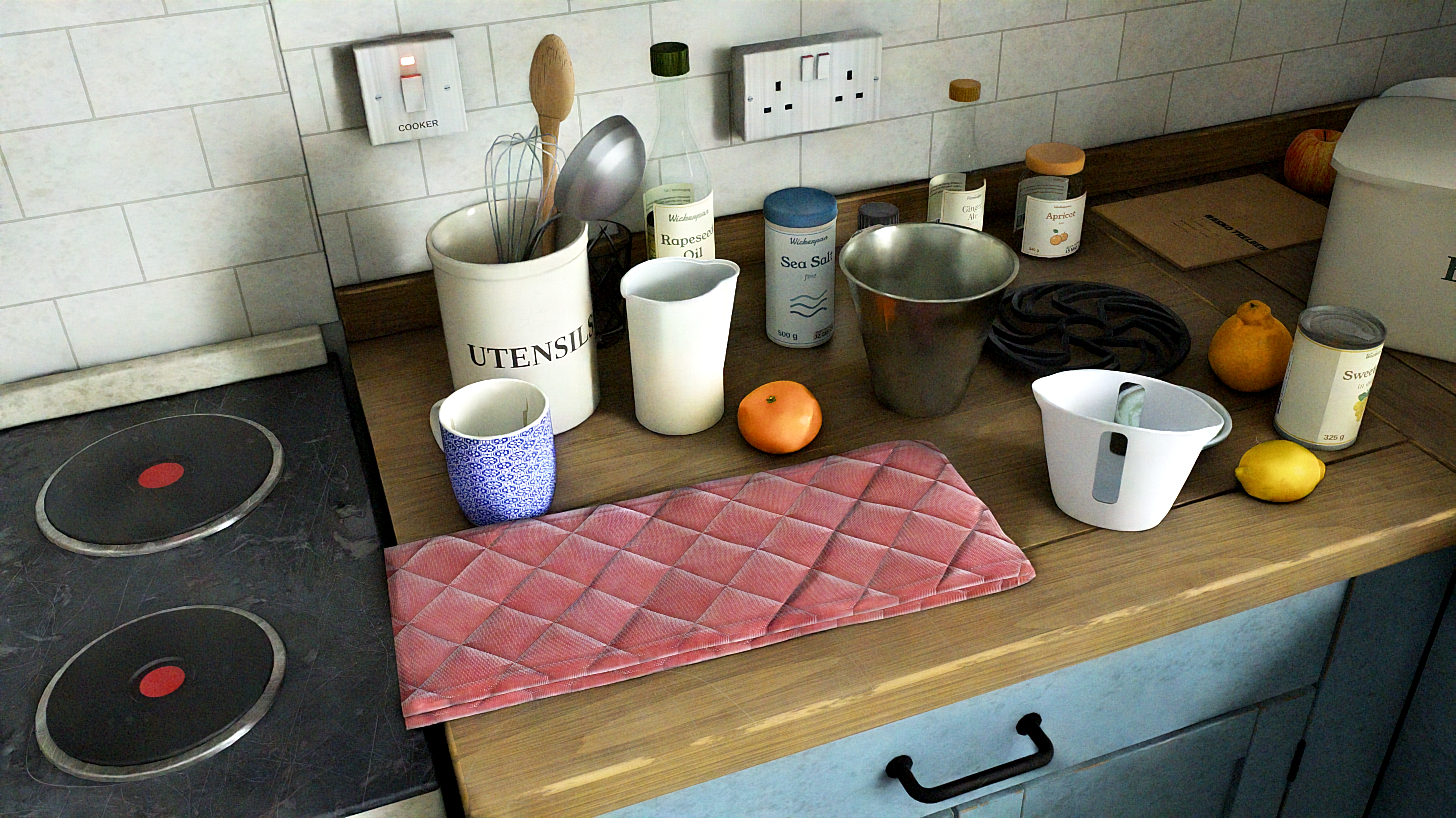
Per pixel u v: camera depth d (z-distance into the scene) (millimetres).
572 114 1222
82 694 860
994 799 1024
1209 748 1099
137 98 1077
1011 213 1459
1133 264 1344
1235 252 1352
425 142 1185
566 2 1165
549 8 1163
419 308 1256
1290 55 1500
